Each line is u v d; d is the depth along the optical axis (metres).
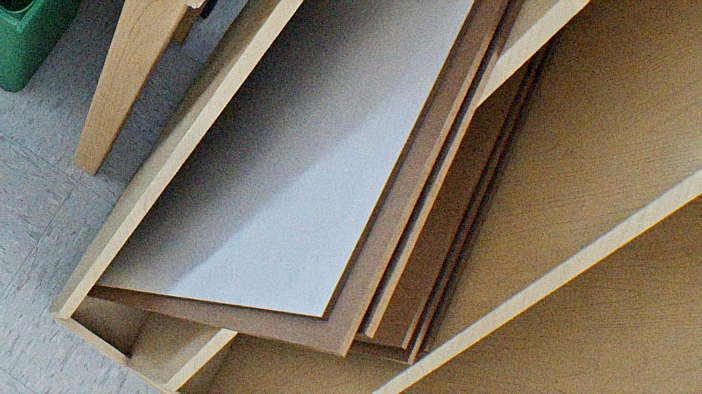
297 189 0.464
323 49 0.618
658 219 0.366
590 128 0.452
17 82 0.999
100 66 1.088
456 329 0.456
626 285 0.498
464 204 0.509
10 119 1.050
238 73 0.439
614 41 0.488
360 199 0.374
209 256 0.540
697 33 0.411
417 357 0.479
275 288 0.398
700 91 0.380
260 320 0.398
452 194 0.528
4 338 0.932
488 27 0.375
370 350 0.510
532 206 0.460
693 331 0.427
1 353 0.925
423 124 0.371
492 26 0.374
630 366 0.454
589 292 0.527
